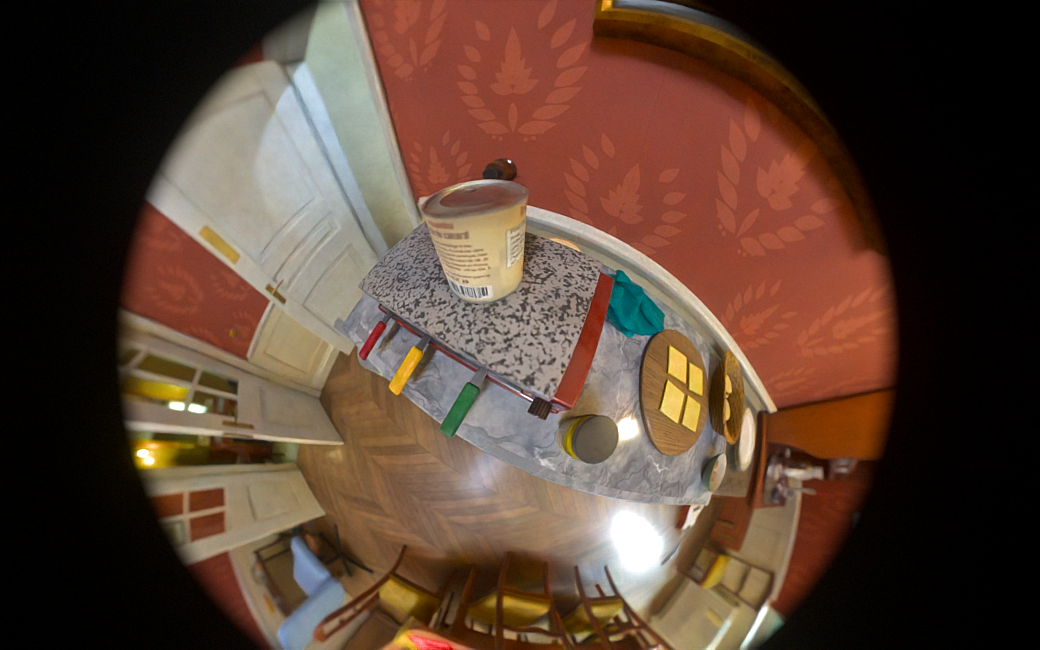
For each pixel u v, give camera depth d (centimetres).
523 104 10.8
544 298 21.5
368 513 67.3
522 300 21.4
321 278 71.5
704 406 21.8
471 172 32.3
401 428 104.4
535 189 31.8
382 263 25.9
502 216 11.7
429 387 28.1
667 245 24.4
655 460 21.1
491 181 14.3
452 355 27.2
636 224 26.0
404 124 15.4
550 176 26.9
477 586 41.8
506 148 23.1
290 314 52.8
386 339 31.7
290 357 67.7
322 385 110.7
